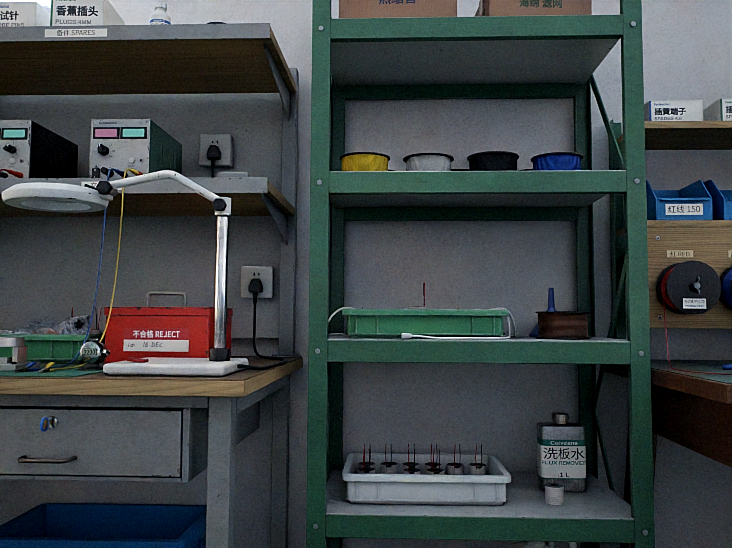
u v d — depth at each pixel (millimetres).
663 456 1807
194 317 1503
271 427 1858
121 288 1862
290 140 1843
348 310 1501
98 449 1179
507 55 1658
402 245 1879
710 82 1875
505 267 1862
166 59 1617
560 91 1849
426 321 1500
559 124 1885
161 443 1175
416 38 1473
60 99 1909
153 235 1869
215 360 1272
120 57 1606
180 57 1604
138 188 1458
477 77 1810
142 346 1507
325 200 1452
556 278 1854
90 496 1866
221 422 1177
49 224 1884
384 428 1845
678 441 1492
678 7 1894
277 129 1876
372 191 1449
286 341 1804
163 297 1855
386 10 1581
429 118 1902
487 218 1832
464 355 1415
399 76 1806
